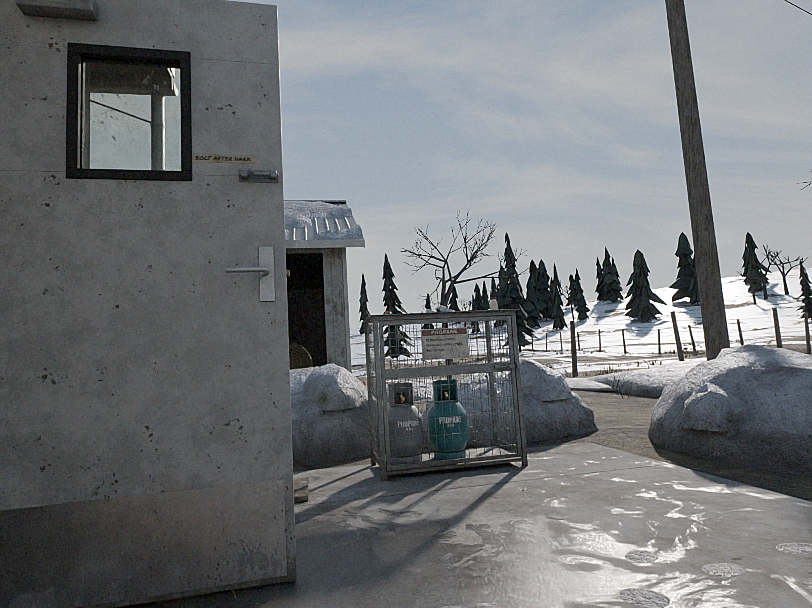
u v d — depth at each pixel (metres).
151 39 1.767
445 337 3.200
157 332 1.660
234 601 1.563
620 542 1.848
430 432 3.341
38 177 1.635
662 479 2.684
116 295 1.646
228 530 1.636
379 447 3.057
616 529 1.984
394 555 1.855
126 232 1.675
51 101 1.671
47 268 1.610
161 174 1.717
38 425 1.553
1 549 1.494
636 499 2.359
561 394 4.366
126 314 1.646
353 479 3.122
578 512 2.221
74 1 1.669
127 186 1.693
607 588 1.499
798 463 2.669
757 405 2.958
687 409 3.226
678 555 1.703
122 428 1.604
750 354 3.372
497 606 1.430
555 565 1.683
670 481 2.635
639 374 7.640
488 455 3.185
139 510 1.586
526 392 4.324
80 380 1.593
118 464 1.590
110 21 1.743
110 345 1.624
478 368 3.220
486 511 2.315
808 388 2.804
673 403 3.545
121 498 1.579
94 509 1.559
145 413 1.624
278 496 1.683
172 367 1.658
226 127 1.790
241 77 1.823
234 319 1.719
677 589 1.467
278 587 1.644
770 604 1.353
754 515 2.047
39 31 1.688
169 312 1.676
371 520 2.286
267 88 1.839
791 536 1.807
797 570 1.541
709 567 1.589
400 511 2.396
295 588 1.628
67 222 1.639
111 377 1.614
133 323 1.647
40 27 1.690
